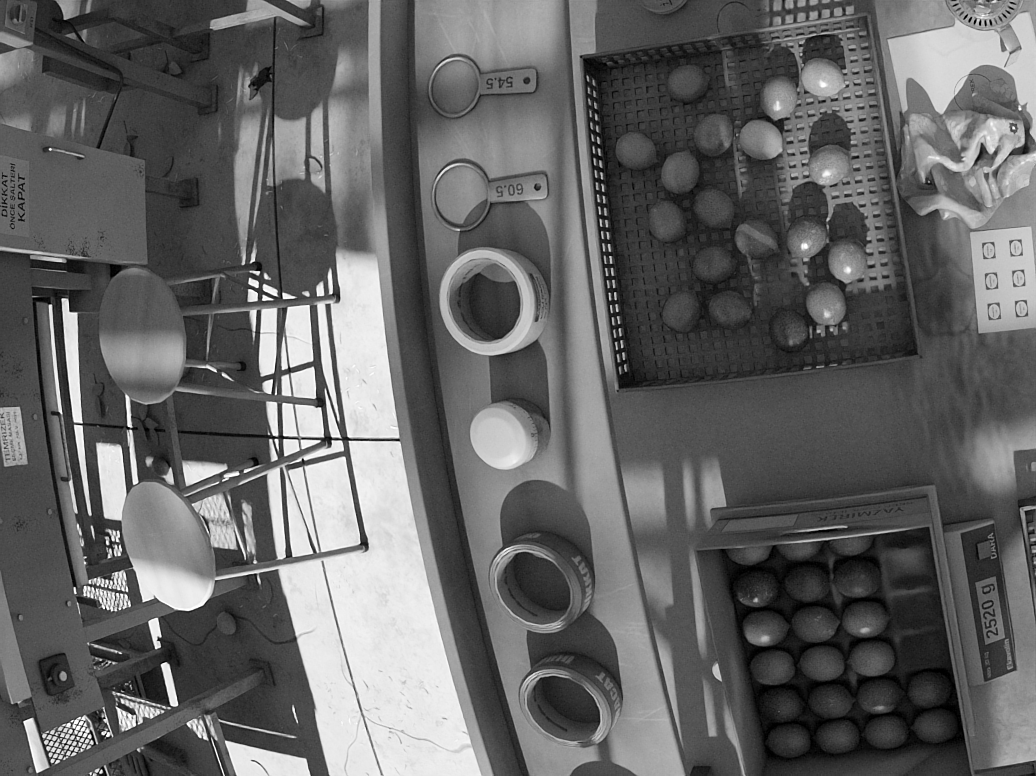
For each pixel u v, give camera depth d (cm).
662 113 141.1
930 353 133.0
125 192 173.4
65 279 153.4
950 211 136.5
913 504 115.4
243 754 175.3
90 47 170.4
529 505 77.6
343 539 196.0
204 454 199.2
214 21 212.4
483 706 68.6
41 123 221.1
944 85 142.3
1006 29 132.4
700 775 112.8
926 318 134.2
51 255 145.6
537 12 88.9
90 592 184.2
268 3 204.6
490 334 81.5
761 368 132.3
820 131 140.1
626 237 136.2
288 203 217.3
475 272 82.1
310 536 177.5
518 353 81.1
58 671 107.4
